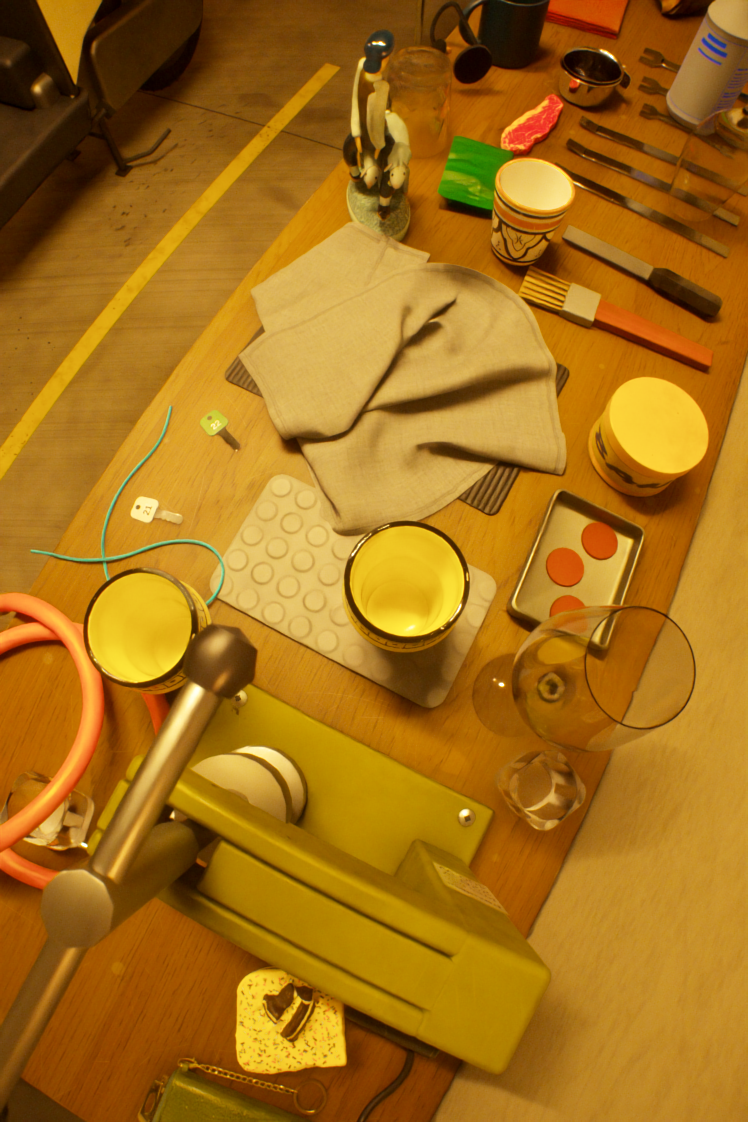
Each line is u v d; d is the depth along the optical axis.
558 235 0.592
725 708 0.337
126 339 1.482
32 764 0.454
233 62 1.795
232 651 0.155
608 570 0.493
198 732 0.155
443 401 0.531
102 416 1.423
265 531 0.499
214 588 0.487
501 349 0.517
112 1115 0.385
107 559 0.492
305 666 0.476
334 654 0.474
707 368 0.542
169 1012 0.407
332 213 0.596
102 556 0.495
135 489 0.514
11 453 1.399
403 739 0.462
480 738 0.462
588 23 0.686
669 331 0.547
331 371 0.511
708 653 0.392
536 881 0.434
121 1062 0.396
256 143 1.676
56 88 1.300
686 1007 0.236
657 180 0.614
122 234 1.581
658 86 0.662
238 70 1.782
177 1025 0.404
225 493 0.513
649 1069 0.234
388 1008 0.208
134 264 1.549
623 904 0.334
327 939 0.215
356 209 0.573
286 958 0.213
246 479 0.516
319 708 0.468
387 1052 0.401
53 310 1.512
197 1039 0.402
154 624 0.453
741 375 0.564
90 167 1.661
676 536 0.505
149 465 0.520
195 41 1.676
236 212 1.597
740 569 0.400
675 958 0.262
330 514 0.501
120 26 1.324
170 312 1.503
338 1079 0.395
